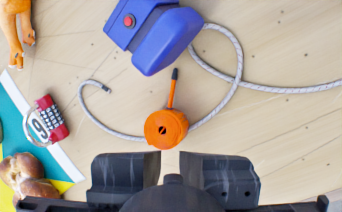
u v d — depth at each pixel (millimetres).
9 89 495
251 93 344
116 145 454
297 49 304
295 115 335
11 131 546
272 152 366
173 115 345
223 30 319
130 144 442
